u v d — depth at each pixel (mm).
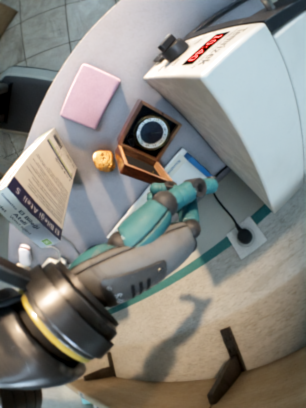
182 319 401
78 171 343
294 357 124
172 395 200
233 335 276
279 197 222
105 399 206
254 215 361
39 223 161
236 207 411
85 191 386
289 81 84
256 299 280
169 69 138
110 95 238
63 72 192
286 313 211
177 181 422
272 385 90
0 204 127
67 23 444
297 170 184
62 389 317
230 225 408
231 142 169
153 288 534
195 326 362
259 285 289
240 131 120
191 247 101
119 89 245
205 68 82
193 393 185
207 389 183
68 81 207
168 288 487
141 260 82
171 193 102
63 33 489
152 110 284
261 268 302
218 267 390
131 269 79
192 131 342
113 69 215
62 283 60
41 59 563
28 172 159
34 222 158
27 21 307
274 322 222
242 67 78
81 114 247
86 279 72
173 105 267
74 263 79
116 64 210
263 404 58
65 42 541
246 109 105
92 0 360
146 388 277
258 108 105
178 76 113
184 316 401
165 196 98
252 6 96
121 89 246
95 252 82
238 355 232
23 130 668
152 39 185
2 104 478
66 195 250
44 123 245
